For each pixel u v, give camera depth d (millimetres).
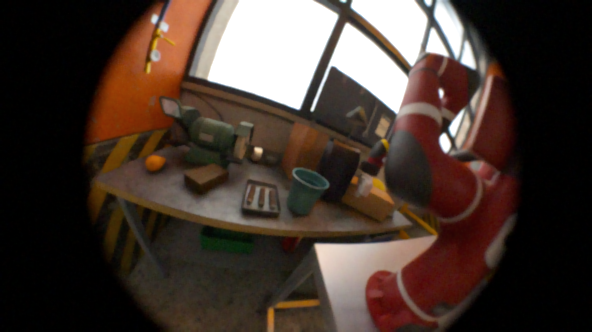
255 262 757
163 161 363
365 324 141
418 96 197
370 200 654
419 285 137
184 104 689
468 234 114
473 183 123
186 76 608
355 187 684
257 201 463
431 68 192
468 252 101
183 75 593
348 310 169
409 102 212
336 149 602
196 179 357
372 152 535
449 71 198
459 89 208
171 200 279
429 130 170
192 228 756
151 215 577
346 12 644
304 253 989
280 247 968
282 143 1011
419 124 181
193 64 602
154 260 370
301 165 756
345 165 617
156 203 243
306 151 726
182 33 402
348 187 702
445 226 169
